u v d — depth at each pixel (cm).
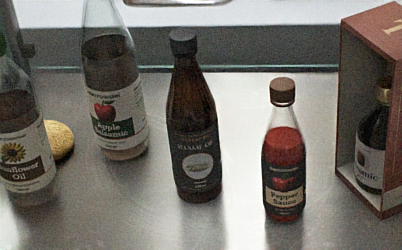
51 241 90.1
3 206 95.6
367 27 79.7
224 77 113.5
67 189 97.0
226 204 92.5
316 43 114.9
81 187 97.1
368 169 87.7
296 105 106.6
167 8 119.8
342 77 85.9
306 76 111.9
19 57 113.8
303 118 104.2
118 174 98.4
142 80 114.7
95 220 92.2
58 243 89.8
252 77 112.8
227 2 70.4
